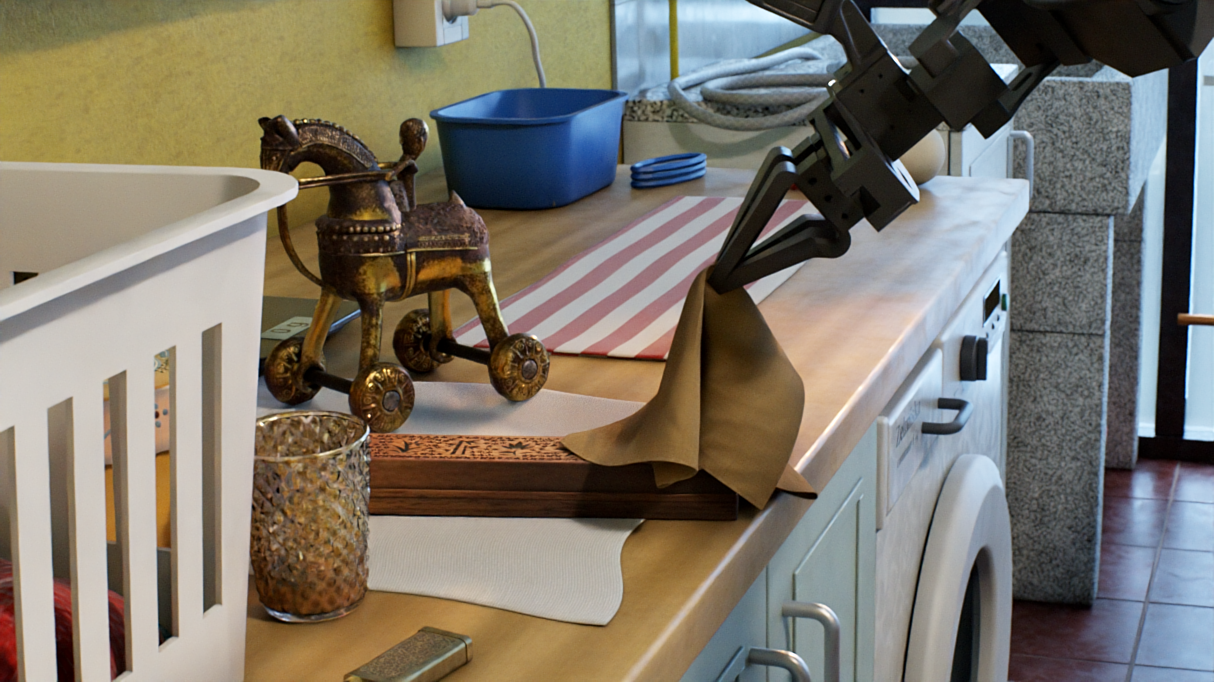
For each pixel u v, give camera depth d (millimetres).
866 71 979
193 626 774
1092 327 3037
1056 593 3157
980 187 1914
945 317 1529
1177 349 3806
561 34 2435
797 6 962
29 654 661
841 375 1289
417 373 1321
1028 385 3094
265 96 1758
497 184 1856
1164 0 882
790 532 1096
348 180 1180
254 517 895
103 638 708
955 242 1673
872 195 934
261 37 1744
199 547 770
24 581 652
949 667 1617
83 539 686
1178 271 3771
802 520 1210
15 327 628
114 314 686
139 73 1563
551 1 2398
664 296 1504
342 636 894
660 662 882
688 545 996
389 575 964
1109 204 2983
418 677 828
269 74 1762
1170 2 883
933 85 958
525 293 1522
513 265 1635
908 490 1560
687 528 1020
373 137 1966
